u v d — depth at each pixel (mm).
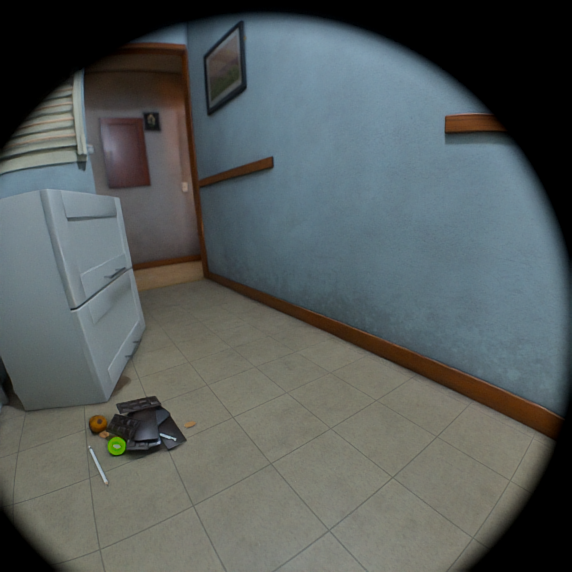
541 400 725
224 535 569
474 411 867
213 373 1185
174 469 739
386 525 564
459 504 581
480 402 898
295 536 561
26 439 834
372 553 512
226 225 2225
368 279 1207
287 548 538
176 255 3819
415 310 1053
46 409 986
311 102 1182
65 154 1309
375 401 962
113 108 2818
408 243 1005
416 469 691
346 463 732
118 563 504
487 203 742
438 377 1022
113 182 3083
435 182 856
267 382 1104
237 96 1636
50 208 741
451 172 803
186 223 3751
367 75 917
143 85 2885
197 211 2623
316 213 1365
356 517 589
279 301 1831
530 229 658
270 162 1530
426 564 471
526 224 664
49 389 961
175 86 3075
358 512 600
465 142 734
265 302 1989
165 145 3275
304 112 1236
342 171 1163
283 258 1693
